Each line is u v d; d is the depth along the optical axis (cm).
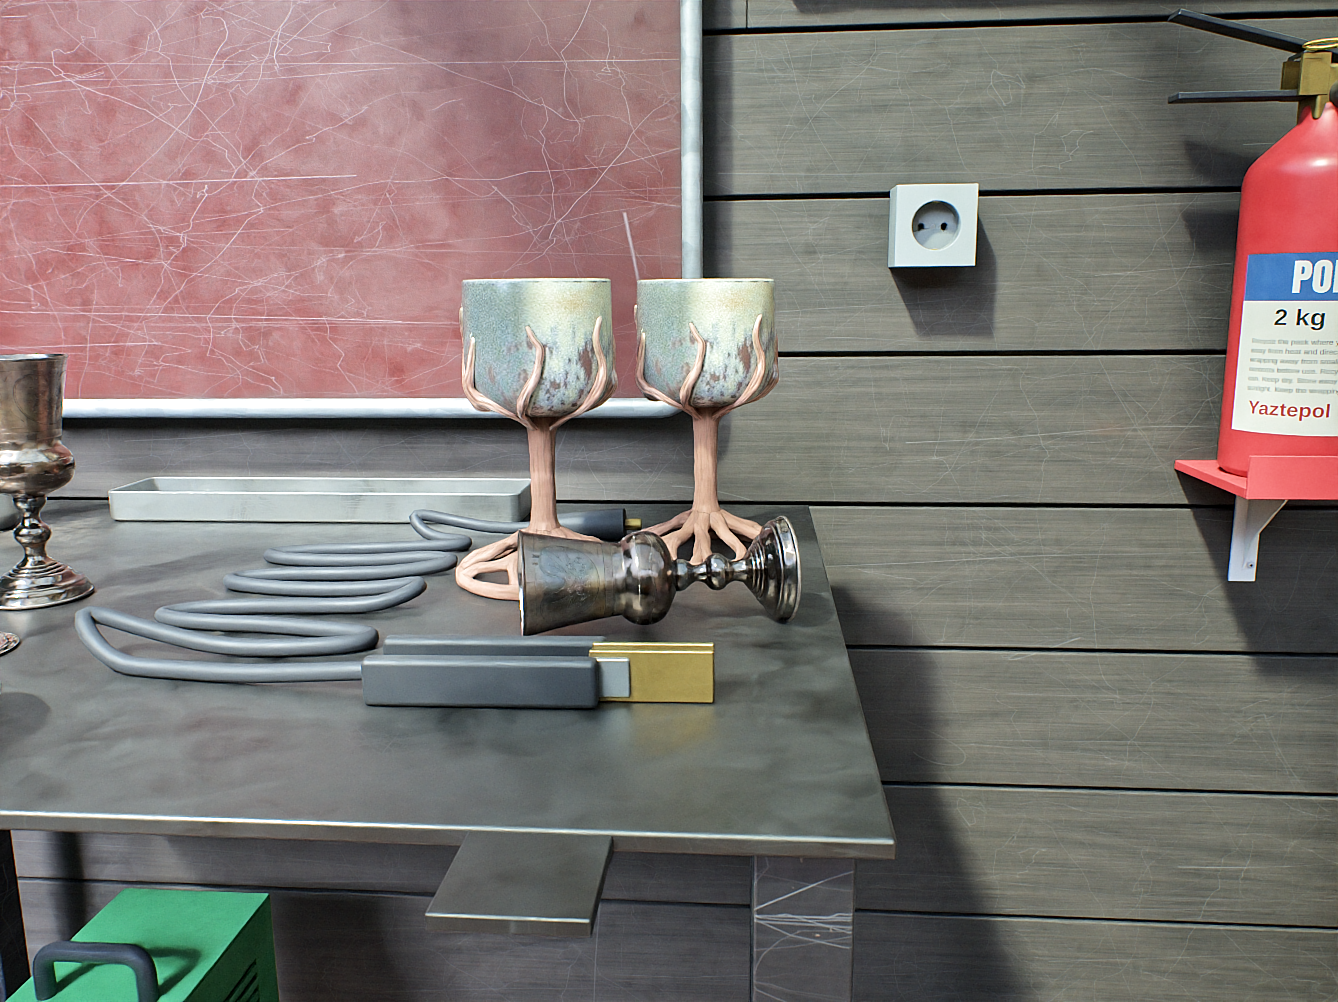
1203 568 93.9
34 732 44.2
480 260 90.4
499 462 97.4
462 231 90.1
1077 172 88.5
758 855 35.4
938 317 91.6
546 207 89.1
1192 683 95.9
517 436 96.7
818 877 36.6
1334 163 75.9
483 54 87.2
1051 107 87.7
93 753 42.1
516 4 86.2
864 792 38.2
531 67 87.0
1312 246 77.3
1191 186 88.0
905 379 92.9
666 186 88.0
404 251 90.8
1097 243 89.4
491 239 90.0
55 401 61.8
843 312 92.2
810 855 35.2
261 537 79.5
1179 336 90.3
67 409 95.2
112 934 84.1
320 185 90.3
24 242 93.4
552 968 106.9
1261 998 101.2
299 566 70.9
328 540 78.3
